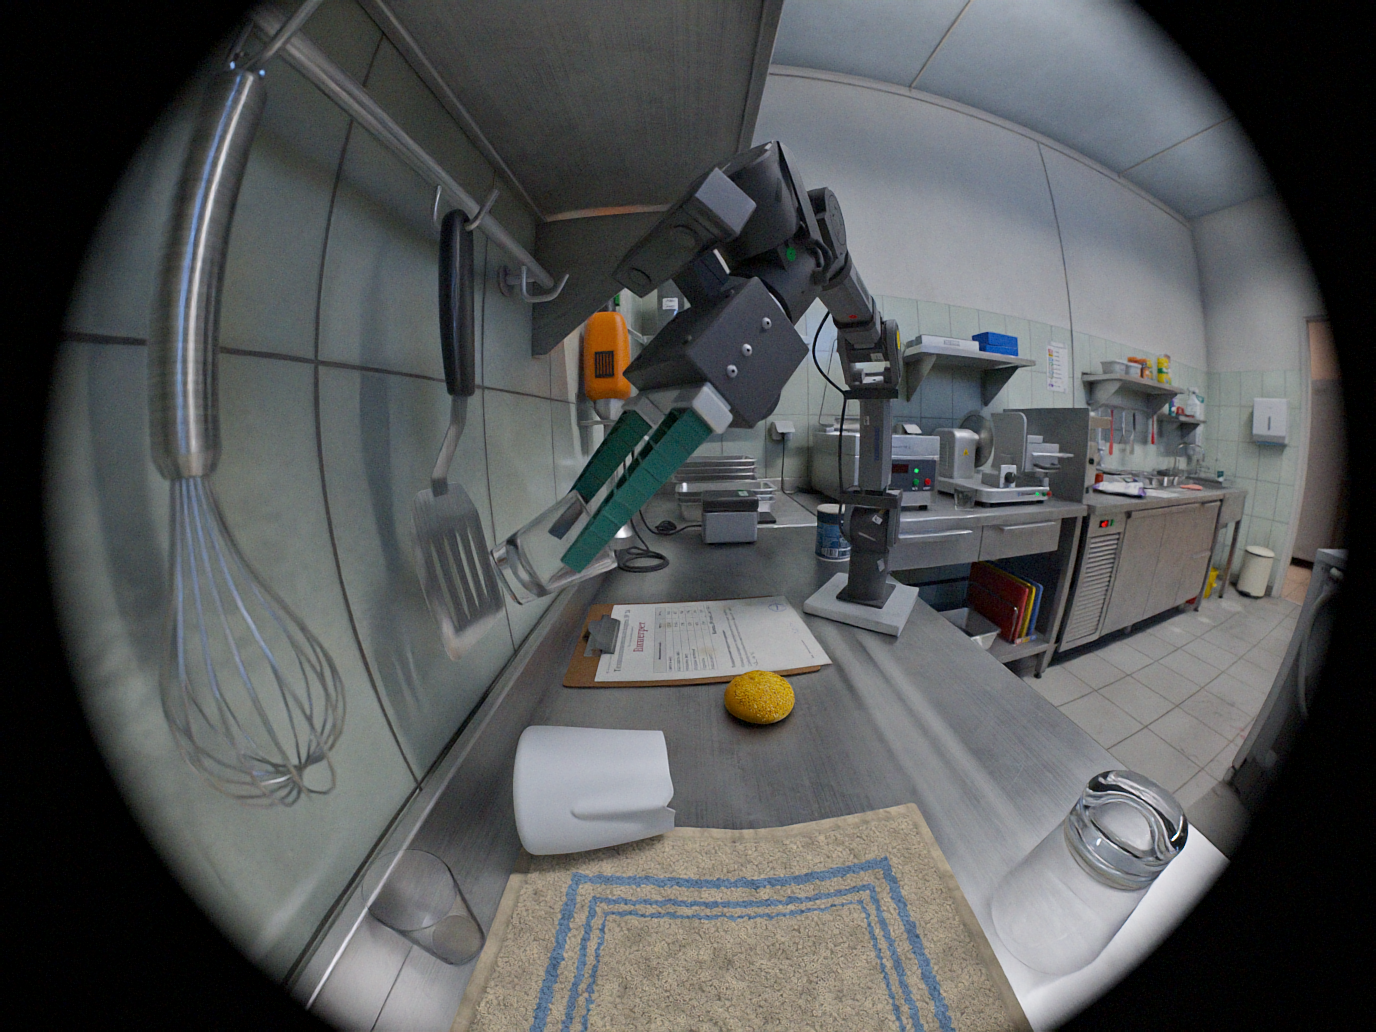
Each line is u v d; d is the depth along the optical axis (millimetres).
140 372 57
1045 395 1673
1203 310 1541
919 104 1408
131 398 54
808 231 203
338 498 172
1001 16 734
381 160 162
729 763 297
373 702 177
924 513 1204
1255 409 1184
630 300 1289
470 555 233
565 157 316
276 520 128
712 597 660
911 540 1122
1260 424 1153
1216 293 1375
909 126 1438
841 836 207
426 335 252
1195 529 1207
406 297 222
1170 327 1581
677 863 196
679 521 1215
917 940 117
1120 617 1265
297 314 133
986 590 1533
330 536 165
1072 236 1513
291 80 76
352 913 87
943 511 1217
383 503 212
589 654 474
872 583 556
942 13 840
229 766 55
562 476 600
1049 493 1202
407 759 193
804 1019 86
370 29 103
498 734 282
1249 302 1096
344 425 177
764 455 1714
